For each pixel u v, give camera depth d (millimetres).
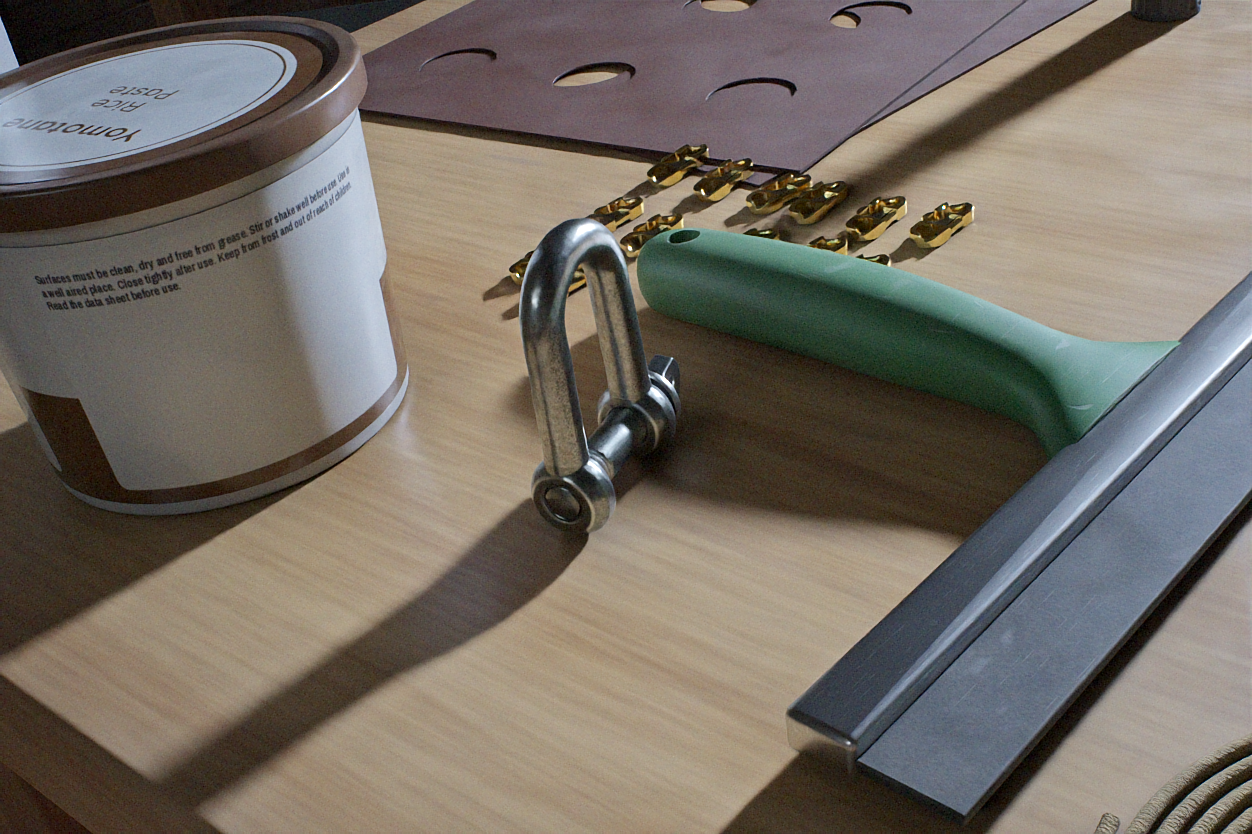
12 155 344
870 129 519
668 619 313
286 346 359
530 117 571
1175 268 406
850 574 317
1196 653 281
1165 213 434
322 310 364
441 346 430
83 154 337
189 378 351
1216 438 325
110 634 337
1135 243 421
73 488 383
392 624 325
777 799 266
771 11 637
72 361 348
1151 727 268
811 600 311
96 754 305
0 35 470
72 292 336
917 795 251
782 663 296
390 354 395
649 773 276
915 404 368
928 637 277
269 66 372
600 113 564
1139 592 286
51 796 345
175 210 329
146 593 348
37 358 351
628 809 270
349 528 359
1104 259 416
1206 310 385
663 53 612
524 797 276
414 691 305
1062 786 259
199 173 324
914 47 574
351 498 370
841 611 307
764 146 514
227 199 335
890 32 593
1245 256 406
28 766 345
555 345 316
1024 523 302
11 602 353
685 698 292
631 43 629
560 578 330
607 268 333
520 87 602
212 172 326
